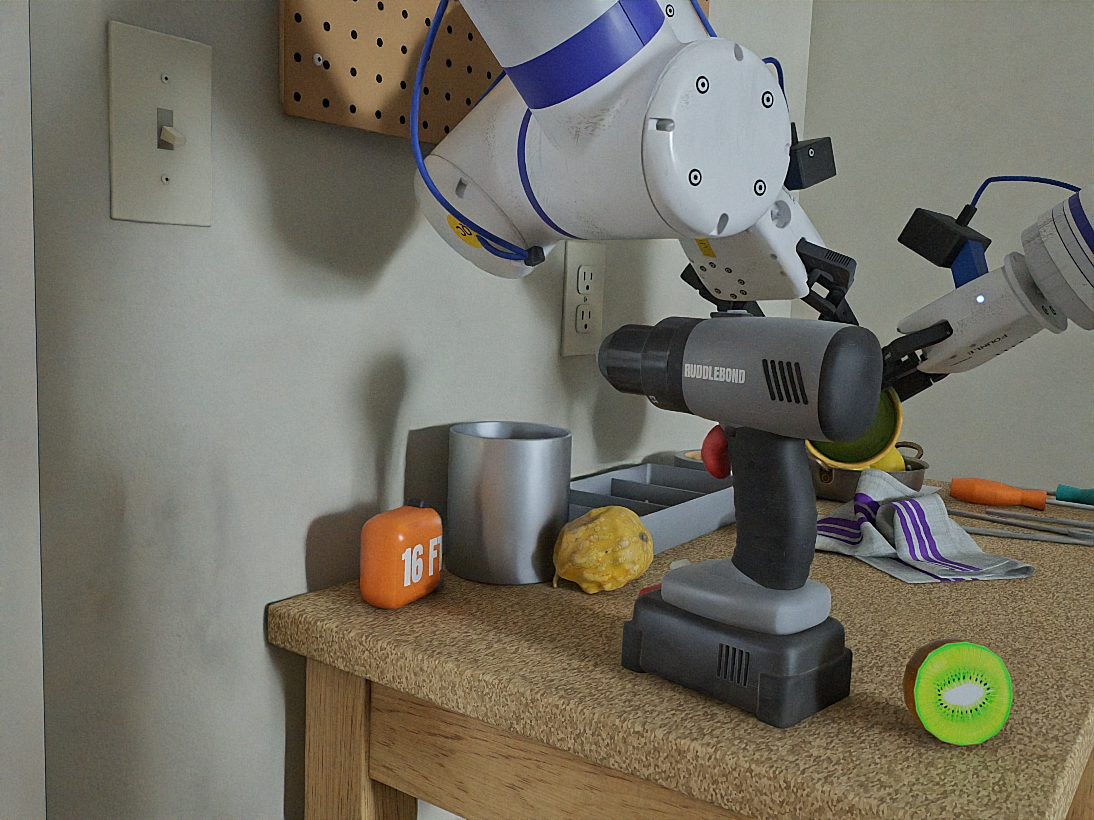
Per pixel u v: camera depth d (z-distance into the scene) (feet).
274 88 2.253
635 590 2.593
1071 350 4.167
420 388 2.752
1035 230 2.559
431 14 2.530
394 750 2.282
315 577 2.508
